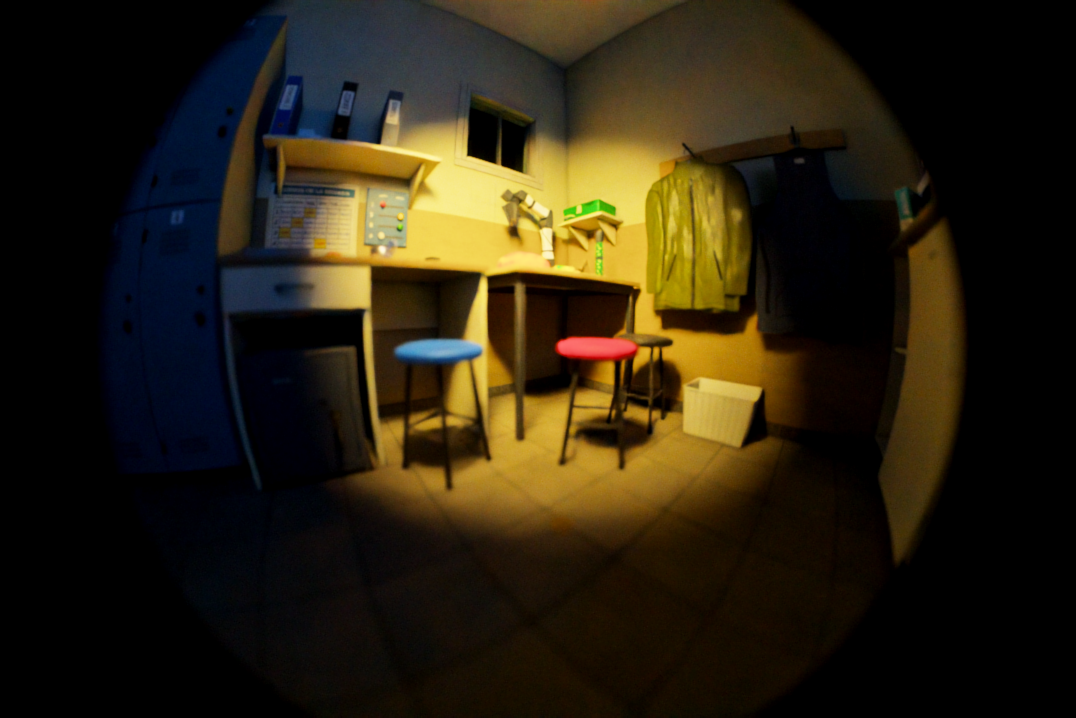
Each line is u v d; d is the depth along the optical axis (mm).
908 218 410
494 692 258
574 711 223
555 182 1941
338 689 199
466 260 1598
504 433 1270
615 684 263
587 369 2038
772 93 815
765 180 991
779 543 488
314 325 1118
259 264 605
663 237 1323
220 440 604
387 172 1202
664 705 206
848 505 514
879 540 328
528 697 251
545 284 1185
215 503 513
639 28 1242
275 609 302
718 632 317
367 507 695
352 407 858
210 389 583
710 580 445
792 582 362
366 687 222
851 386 792
